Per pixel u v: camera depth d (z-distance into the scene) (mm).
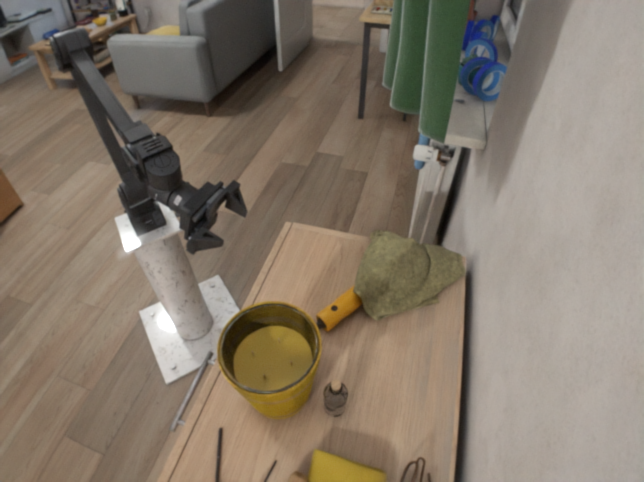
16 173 2362
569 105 451
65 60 765
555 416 332
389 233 827
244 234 1951
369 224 2009
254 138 2623
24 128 2818
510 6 1601
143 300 1650
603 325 291
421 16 707
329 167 2376
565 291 376
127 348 1478
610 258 302
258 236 1942
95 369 1405
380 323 741
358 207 2105
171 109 2959
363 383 654
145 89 2763
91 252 1852
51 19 3937
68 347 1467
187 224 616
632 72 306
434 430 594
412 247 779
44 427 1226
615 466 227
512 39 1381
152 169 578
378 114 2881
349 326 736
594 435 263
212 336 1516
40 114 2986
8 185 1975
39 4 4084
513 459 397
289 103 3008
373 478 514
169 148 615
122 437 1226
